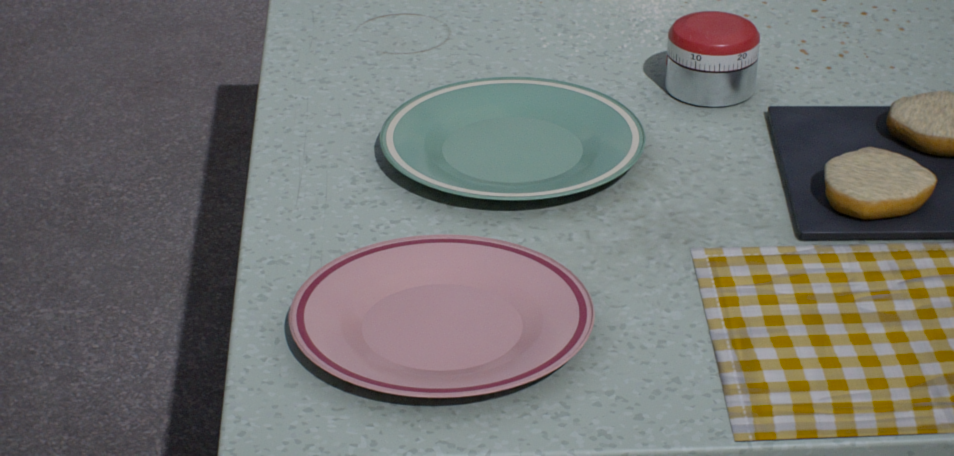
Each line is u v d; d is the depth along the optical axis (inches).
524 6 59.22
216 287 94.65
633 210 49.42
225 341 90.89
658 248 47.95
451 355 43.97
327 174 50.99
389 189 50.35
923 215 48.55
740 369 43.72
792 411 42.40
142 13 119.92
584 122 52.45
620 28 57.96
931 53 56.61
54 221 99.76
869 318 45.33
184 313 92.81
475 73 55.61
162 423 85.69
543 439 41.72
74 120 108.65
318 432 41.96
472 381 42.58
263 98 54.47
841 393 42.92
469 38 57.45
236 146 106.04
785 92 54.60
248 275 47.06
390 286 46.14
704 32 52.88
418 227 48.82
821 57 56.38
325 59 56.40
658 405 42.69
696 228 48.70
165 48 115.89
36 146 106.25
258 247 48.09
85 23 118.87
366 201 49.86
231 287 94.64
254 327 45.25
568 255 47.72
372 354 43.91
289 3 59.53
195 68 113.70
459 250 46.91
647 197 49.94
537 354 43.47
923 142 50.65
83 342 90.83
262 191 50.30
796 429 41.88
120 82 112.36
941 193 49.42
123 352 90.17
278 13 58.96
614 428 42.02
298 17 58.71
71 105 110.11
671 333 44.95
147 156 105.22
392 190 50.30
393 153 50.60
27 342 90.83
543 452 41.38
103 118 108.80
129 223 99.56
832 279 46.71
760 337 44.74
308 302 45.00
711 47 52.57
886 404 42.56
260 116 53.61
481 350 44.12
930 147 50.64
